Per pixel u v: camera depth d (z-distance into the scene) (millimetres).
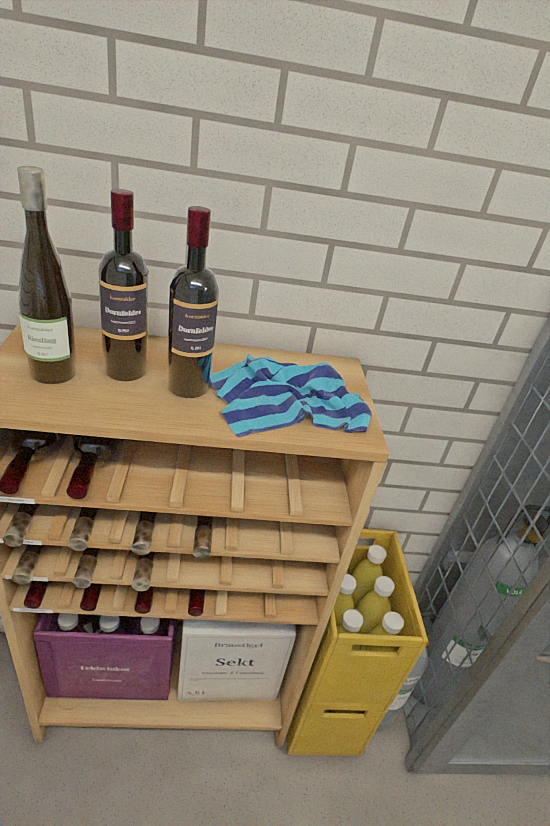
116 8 725
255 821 1315
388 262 959
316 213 901
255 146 835
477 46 769
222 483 951
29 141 817
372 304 1007
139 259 787
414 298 1003
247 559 1079
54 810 1271
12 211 877
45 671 1276
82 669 1277
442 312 1024
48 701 1355
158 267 945
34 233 719
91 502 867
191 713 1385
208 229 732
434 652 1498
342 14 740
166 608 1063
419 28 753
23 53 750
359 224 915
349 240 931
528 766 1420
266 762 1426
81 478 839
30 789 1297
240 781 1380
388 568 1373
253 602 1118
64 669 1274
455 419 1184
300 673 1231
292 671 1326
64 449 942
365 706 1288
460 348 1074
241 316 1010
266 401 880
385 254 949
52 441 914
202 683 1359
